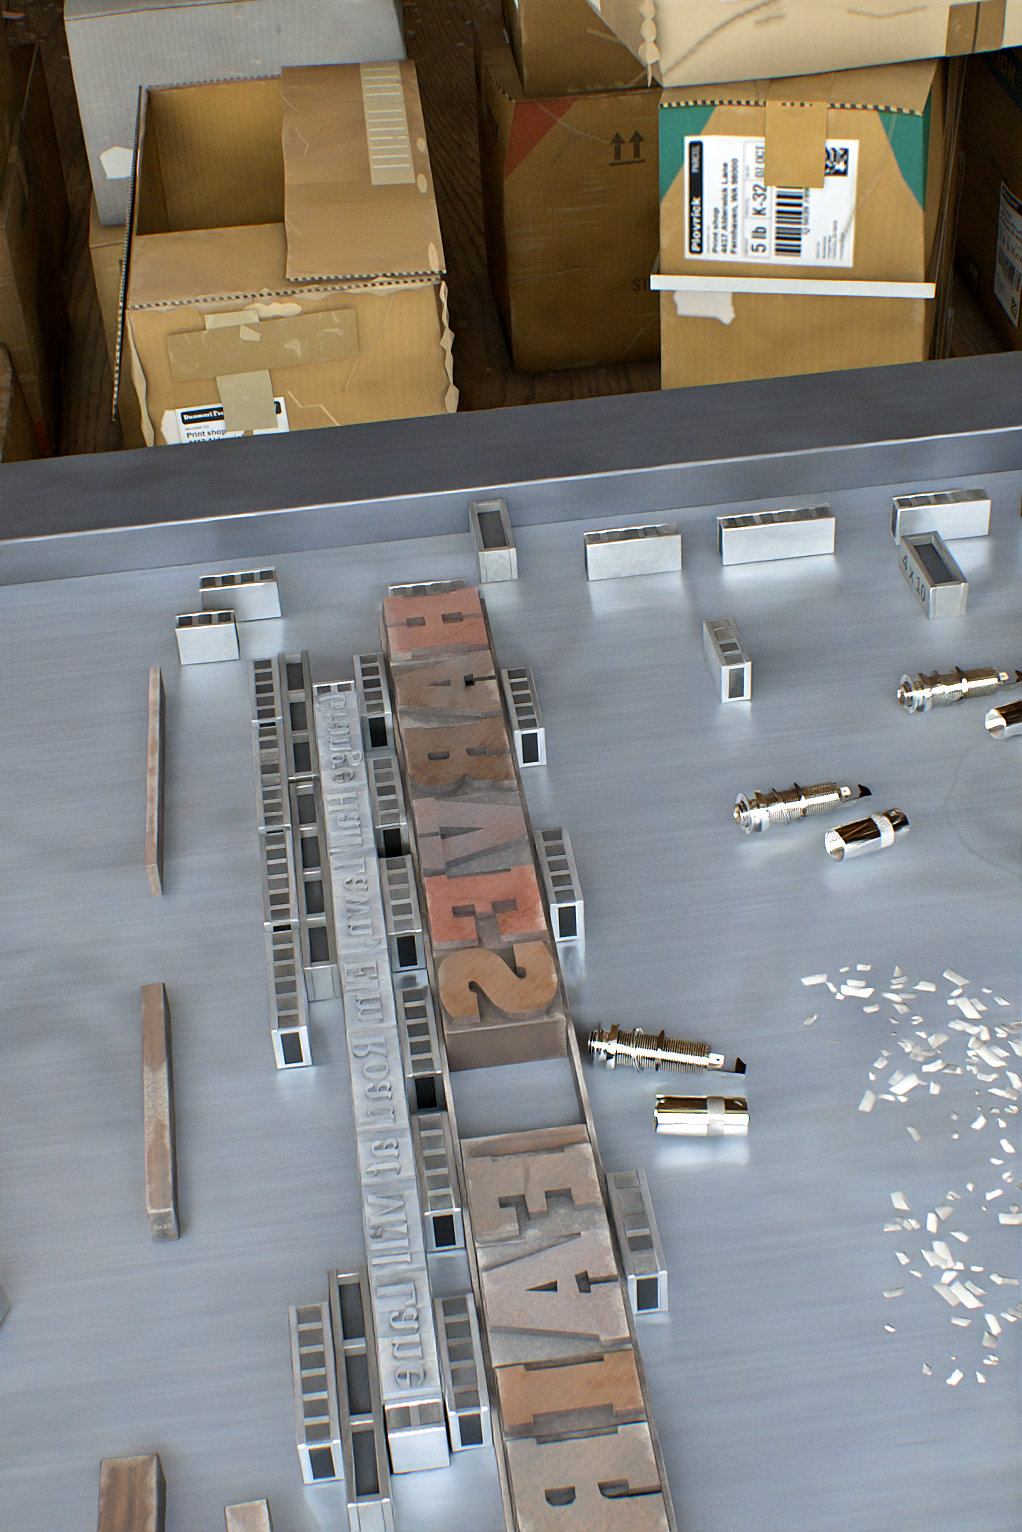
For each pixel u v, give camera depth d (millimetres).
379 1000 790
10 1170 769
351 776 885
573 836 886
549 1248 705
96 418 2865
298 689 949
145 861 888
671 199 1870
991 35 1840
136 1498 649
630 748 926
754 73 1825
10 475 1073
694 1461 667
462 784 883
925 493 1025
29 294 2669
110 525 1034
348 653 987
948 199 2165
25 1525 662
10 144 2713
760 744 923
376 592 1022
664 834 884
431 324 2075
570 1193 721
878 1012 803
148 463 1074
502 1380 664
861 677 954
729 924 842
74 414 2876
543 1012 784
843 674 956
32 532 1033
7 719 964
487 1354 681
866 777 904
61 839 901
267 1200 752
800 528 1015
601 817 894
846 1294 710
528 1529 626
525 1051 790
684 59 1808
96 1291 727
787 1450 668
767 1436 672
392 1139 739
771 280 1890
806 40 1811
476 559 1033
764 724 933
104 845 897
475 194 3305
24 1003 831
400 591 988
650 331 2870
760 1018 804
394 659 947
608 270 2808
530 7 2602
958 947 826
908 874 858
